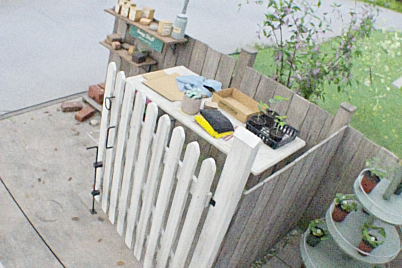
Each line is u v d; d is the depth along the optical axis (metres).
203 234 1.748
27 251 2.157
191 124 2.393
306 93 3.346
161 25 2.975
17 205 2.444
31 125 3.213
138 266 2.309
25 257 2.115
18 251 2.133
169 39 2.989
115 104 2.094
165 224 2.667
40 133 3.154
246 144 1.438
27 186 2.614
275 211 2.121
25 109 3.390
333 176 2.558
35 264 2.098
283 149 2.393
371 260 1.778
